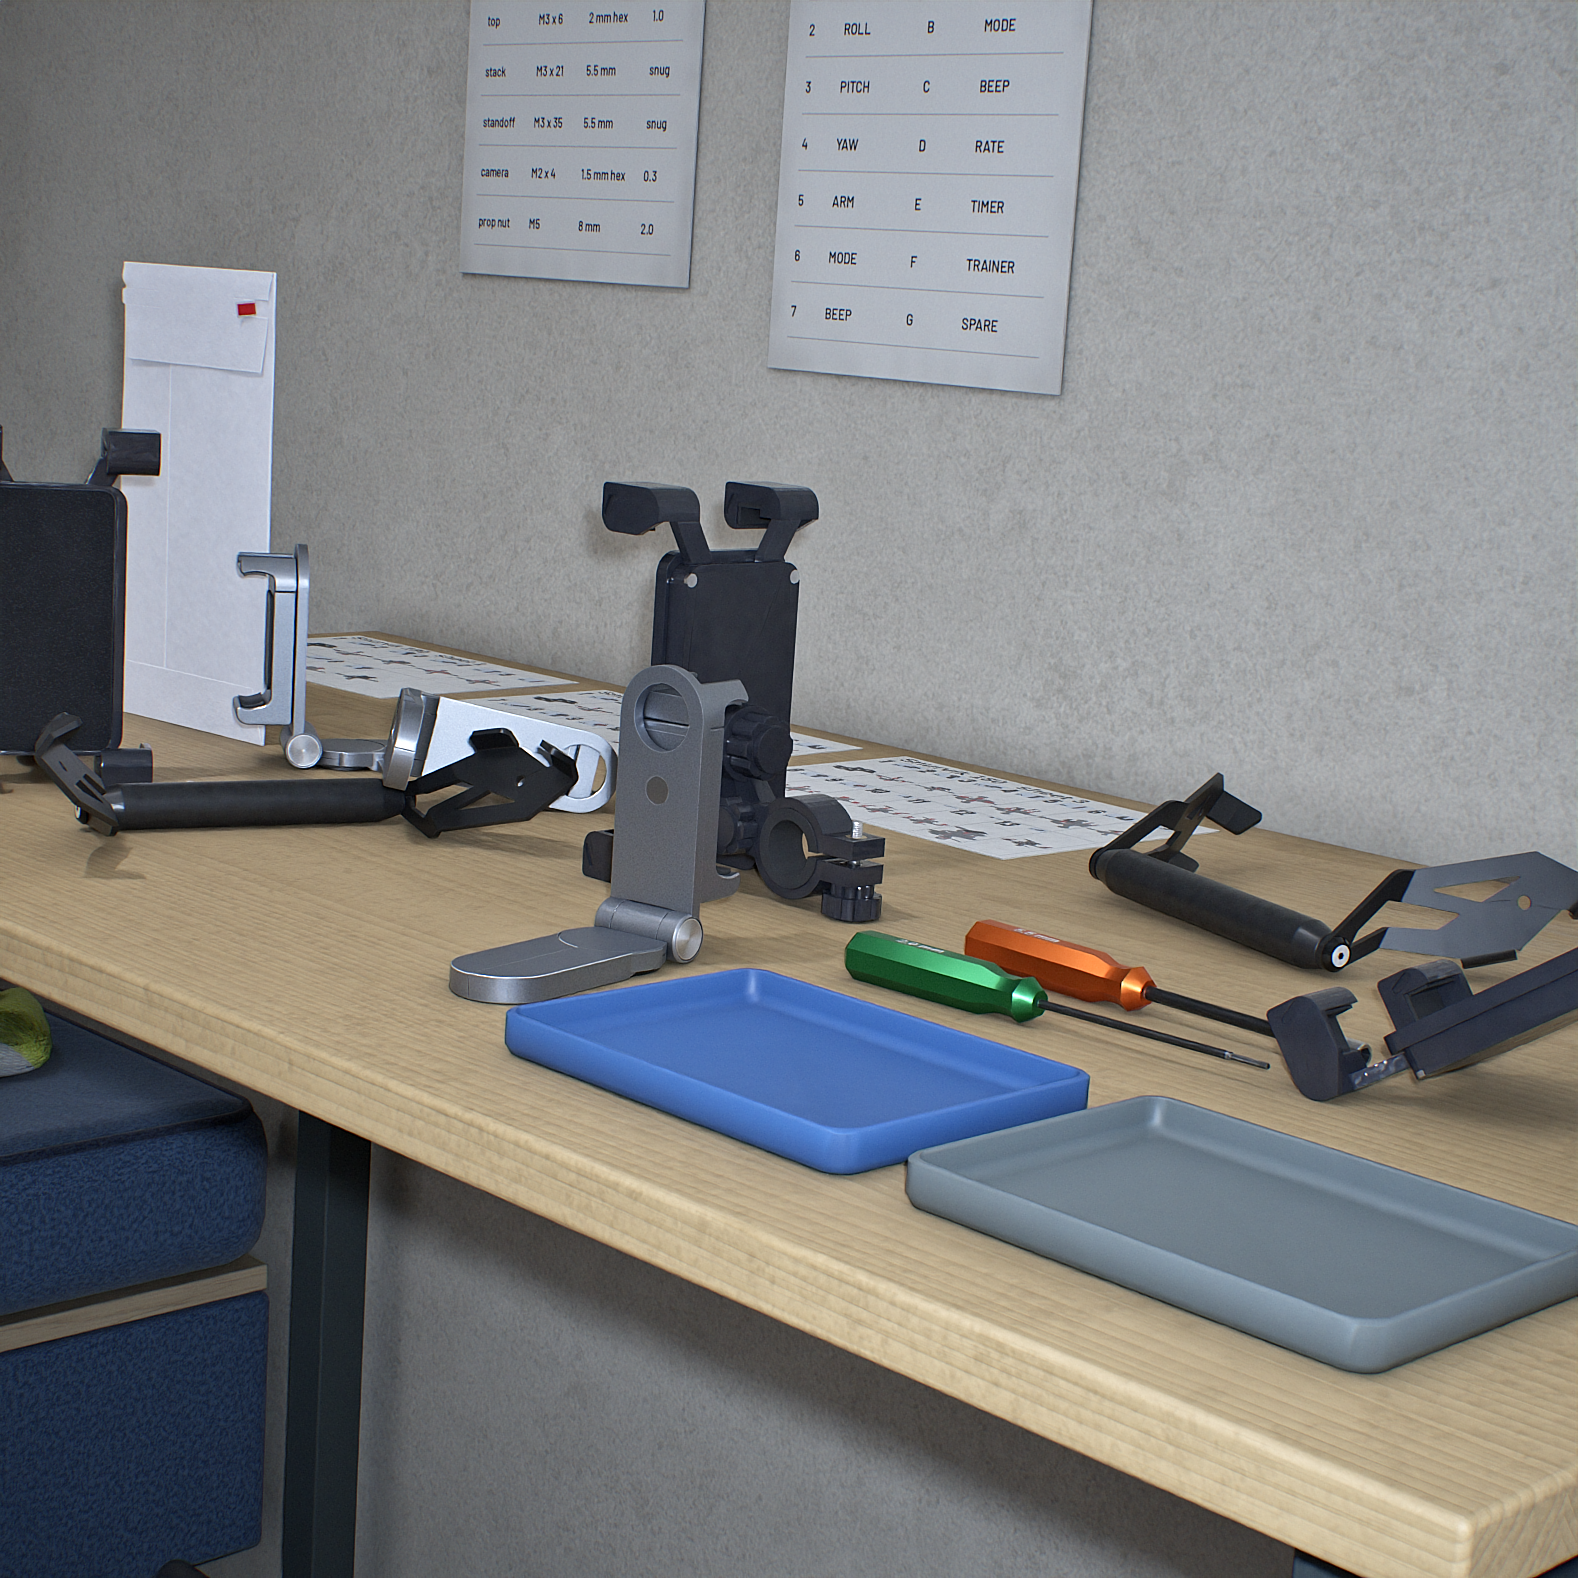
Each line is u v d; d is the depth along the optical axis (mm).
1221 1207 746
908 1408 1523
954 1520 1505
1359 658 1277
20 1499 1815
